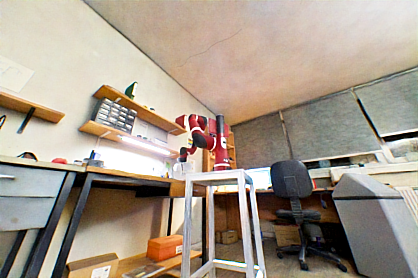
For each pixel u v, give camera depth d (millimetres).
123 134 1275
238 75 2368
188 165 1680
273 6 1535
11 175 520
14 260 774
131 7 1537
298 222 1490
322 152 2553
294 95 2820
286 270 1332
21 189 531
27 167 589
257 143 3300
